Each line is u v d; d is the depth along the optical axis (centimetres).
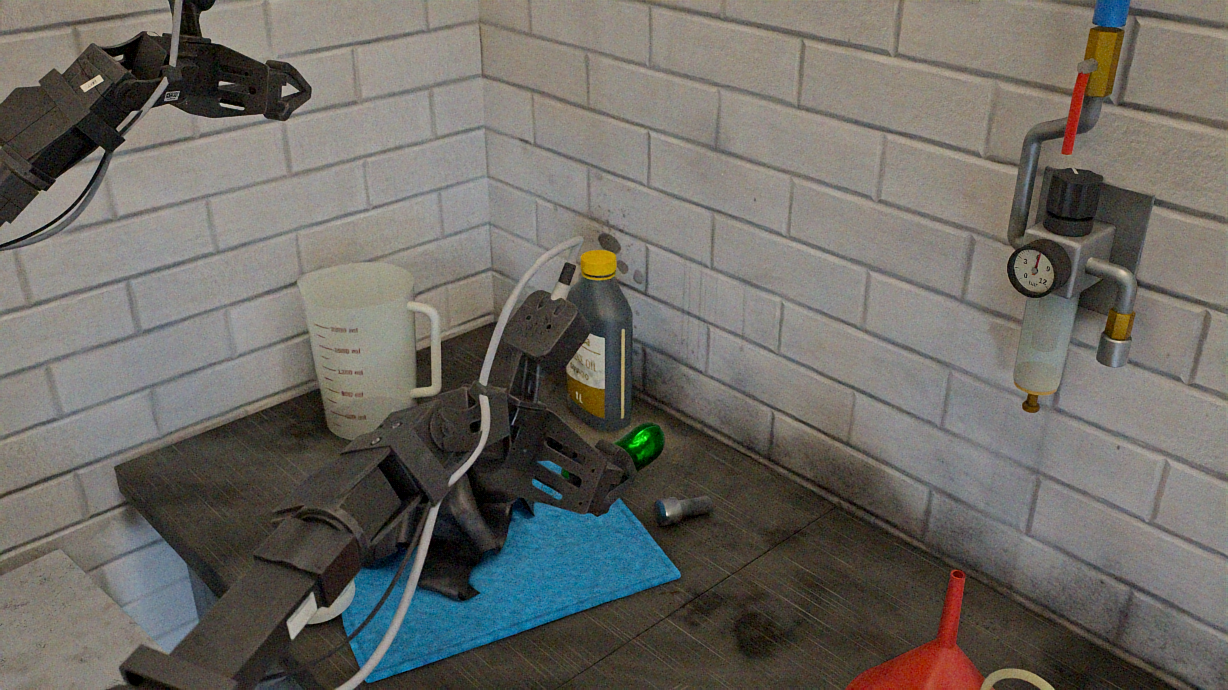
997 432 116.1
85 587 131.0
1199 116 91.8
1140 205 97.3
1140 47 93.5
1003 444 116.0
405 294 140.5
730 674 110.4
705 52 129.1
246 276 147.7
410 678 109.9
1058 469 112.1
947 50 106.6
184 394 147.5
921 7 107.2
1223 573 102.8
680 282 144.7
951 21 105.3
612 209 150.0
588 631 115.7
